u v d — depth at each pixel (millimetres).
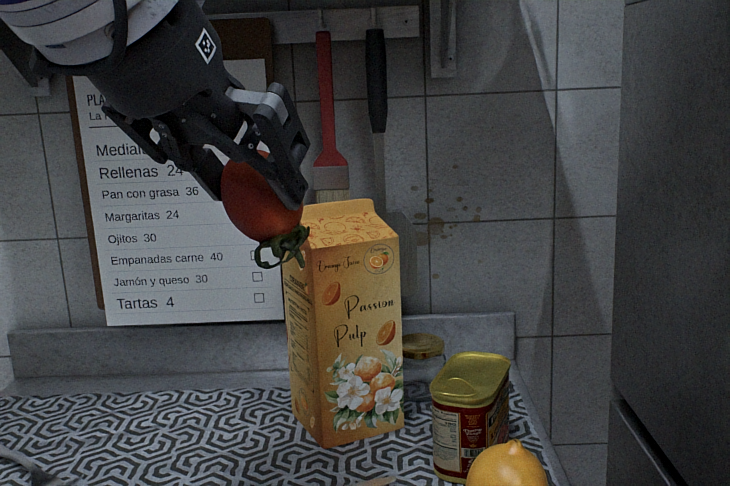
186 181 818
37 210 877
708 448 597
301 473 661
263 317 856
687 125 612
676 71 630
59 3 336
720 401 571
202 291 849
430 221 873
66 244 886
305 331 696
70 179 867
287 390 833
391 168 859
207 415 781
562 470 649
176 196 823
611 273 886
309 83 836
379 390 712
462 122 844
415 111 842
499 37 821
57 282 898
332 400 691
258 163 463
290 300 725
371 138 850
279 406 794
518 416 748
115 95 402
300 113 844
